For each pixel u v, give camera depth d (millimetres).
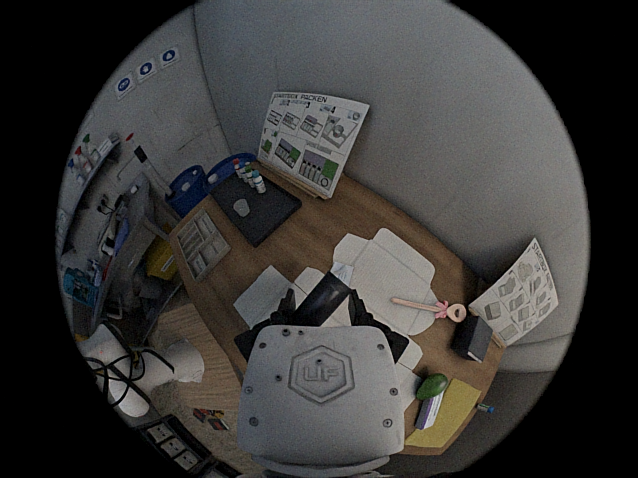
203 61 306
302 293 349
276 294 345
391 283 361
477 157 189
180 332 351
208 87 547
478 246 318
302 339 90
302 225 438
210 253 384
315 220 447
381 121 308
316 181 463
